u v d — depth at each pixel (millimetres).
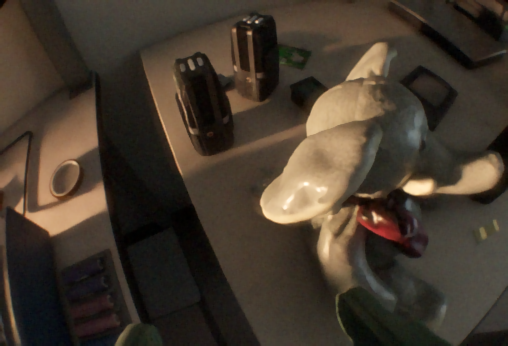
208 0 514
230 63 464
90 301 250
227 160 358
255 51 323
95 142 394
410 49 485
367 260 230
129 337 75
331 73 438
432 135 159
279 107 400
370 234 218
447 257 270
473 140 356
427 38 518
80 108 445
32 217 331
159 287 938
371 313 71
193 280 950
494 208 293
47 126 433
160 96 433
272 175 294
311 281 276
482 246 269
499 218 284
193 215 1293
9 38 313
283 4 603
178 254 1003
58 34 352
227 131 333
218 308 1075
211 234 309
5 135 446
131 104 654
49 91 480
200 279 1142
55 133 419
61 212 333
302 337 246
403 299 218
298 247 296
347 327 84
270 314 261
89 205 336
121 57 529
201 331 1024
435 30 479
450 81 432
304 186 121
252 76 361
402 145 138
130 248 1020
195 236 1245
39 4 277
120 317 257
